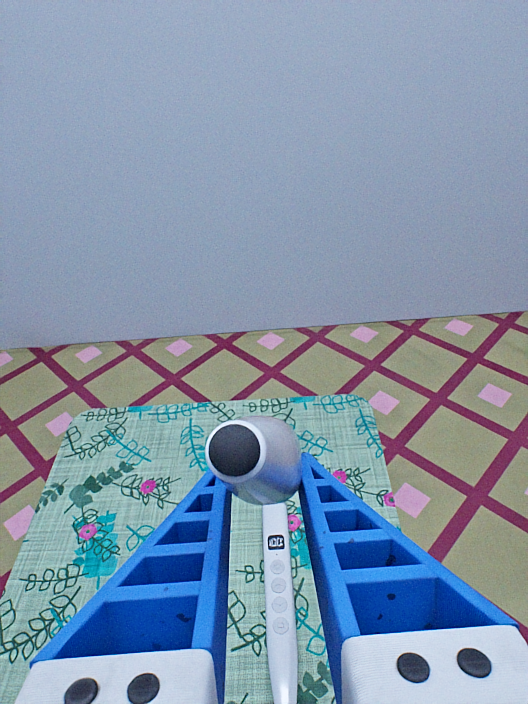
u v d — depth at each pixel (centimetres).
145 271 56.3
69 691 6.5
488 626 7.2
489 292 59.0
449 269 56.7
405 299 59.5
